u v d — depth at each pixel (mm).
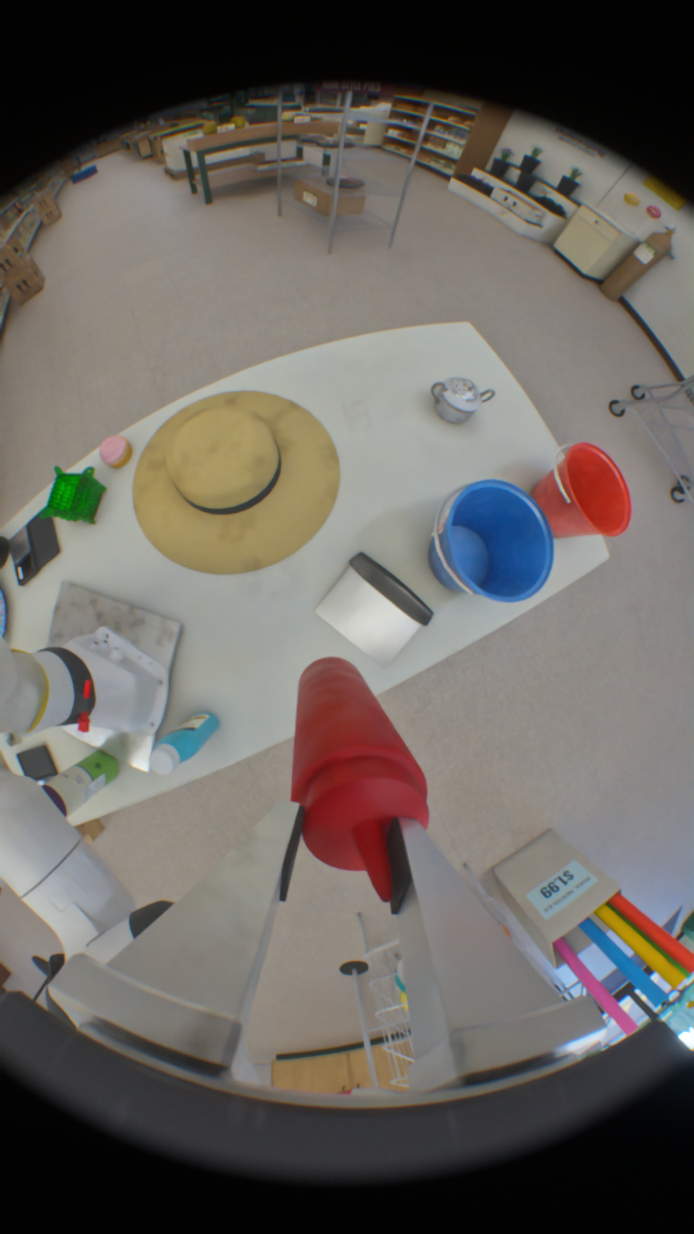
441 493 575
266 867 70
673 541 1496
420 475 571
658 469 1478
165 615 538
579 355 1402
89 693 395
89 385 1145
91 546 518
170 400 1204
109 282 1080
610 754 1471
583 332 1409
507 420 585
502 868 1368
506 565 533
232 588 547
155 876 1260
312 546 557
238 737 555
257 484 472
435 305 1302
